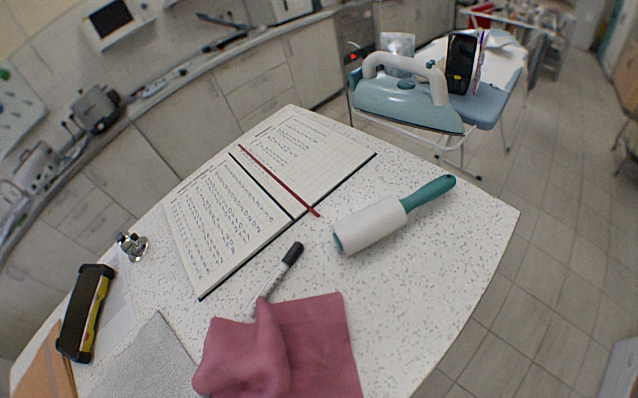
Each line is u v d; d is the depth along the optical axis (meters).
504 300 0.901
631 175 1.000
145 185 1.319
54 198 0.860
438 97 0.399
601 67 2.144
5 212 0.853
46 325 0.323
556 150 1.354
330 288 0.307
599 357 0.534
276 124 0.574
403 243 0.325
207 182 0.485
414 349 0.235
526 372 0.662
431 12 2.560
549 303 0.807
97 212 1.119
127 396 0.225
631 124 1.290
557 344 0.676
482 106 0.458
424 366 0.220
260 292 0.306
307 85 1.914
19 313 0.761
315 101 2.080
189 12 1.339
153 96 1.129
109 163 1.071
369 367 0.234
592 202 1.021
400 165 0.418
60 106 0.990
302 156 0.474
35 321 0.878
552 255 0.941
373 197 0.386
